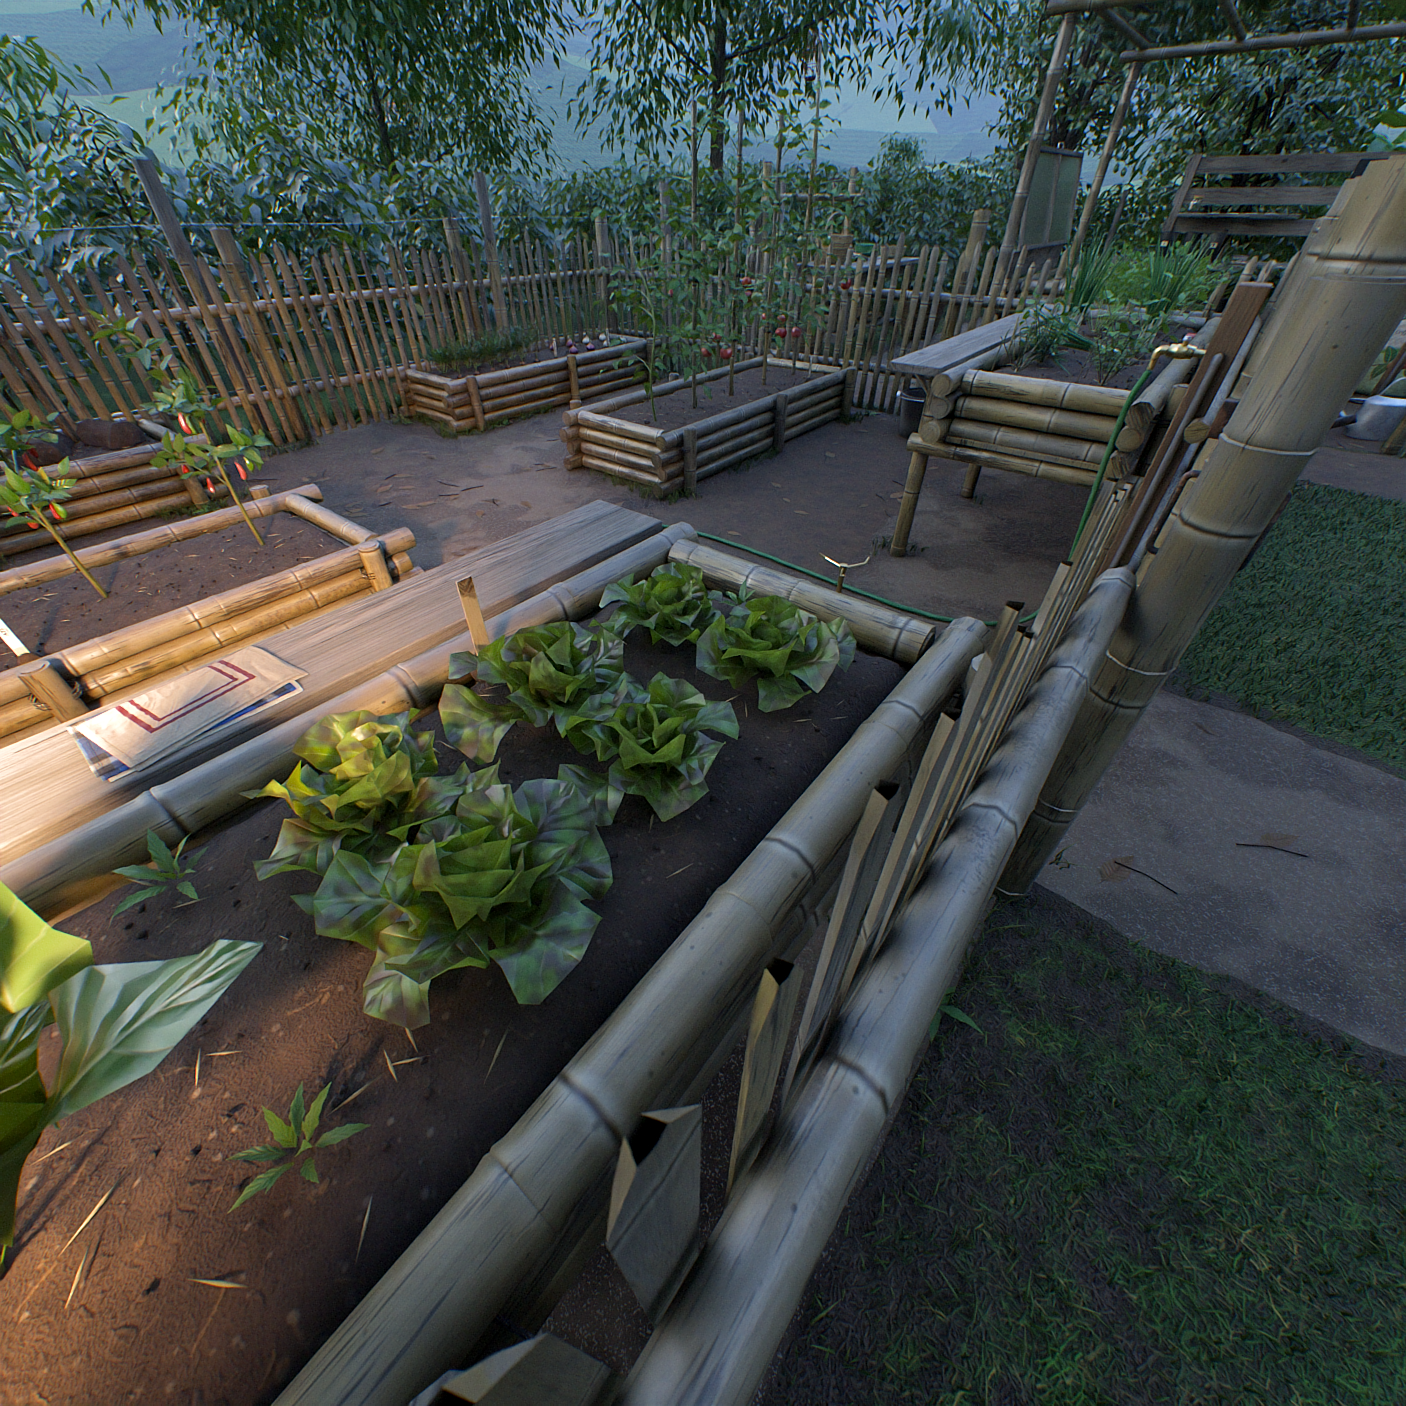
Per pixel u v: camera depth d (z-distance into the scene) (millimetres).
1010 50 9934
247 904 631
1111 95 8966
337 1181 450
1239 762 1734
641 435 3209
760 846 656
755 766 783
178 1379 379
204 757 764
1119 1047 1156
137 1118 484
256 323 3540
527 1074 515
